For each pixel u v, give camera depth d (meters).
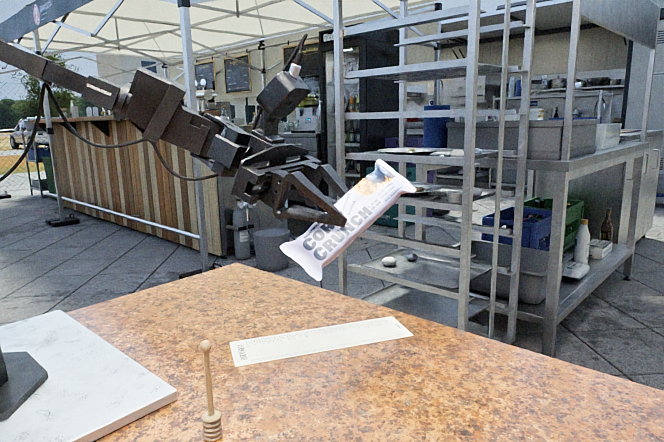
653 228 4.271
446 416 0.526
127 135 4.339
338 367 0.636
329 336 0.726
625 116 6.734
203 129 0.559
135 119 0.538
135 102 0.533
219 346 0.703
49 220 5.054
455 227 1.917
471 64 1.370
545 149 1.834
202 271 3.132
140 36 5.457
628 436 0.486
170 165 3.869
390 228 4.524
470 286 2.257
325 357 0.663
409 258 1.973
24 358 0.633
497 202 1.605
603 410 0.530
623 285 2.883
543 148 1.838
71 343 0.693
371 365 0.639
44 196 7.149
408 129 7.025
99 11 5.052
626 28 2.173
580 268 2.383
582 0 1.693
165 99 0.537
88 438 0.493
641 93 6.551
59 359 0.647
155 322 0.794
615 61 7.374
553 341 1.936
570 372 0.609
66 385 0.582
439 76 1.774
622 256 2.734
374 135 4.799
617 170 3.011
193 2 2.839
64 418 0.516
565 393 0.564
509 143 1.928
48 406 0.539
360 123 4.673
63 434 0.489
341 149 1.783
